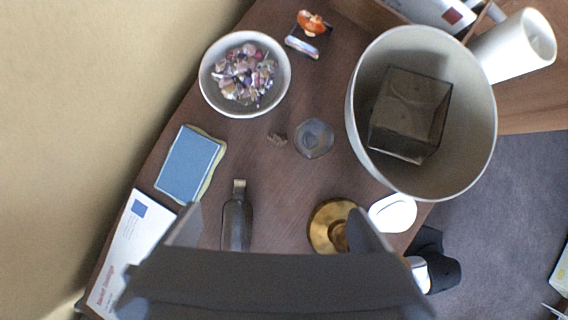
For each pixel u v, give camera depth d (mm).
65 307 328
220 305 63
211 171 314
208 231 326
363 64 253
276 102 291
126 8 172
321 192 330
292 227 329
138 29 203
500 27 219
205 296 64
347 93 225
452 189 227
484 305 1173
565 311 1115
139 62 236
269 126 327
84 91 185
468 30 247
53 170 193
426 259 887
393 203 330
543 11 343
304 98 328
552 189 1184
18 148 140
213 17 312
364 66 261
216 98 306
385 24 293
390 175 284
